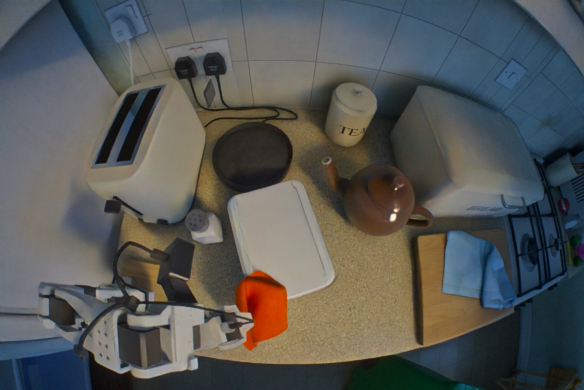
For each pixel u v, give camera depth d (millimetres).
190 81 422
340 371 1032
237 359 331
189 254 197
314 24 314
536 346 745
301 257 338
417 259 392
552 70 198
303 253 341
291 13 293
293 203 371
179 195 369
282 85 470
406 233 426
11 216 150
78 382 658
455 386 383
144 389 901
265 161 462
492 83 339
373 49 353
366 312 368
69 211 291
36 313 175
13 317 119
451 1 200
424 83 410
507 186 274
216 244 411
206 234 351
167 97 308
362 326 358
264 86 473
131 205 309
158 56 355
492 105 406
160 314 132
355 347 343
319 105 532
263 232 351
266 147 475
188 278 181
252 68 420
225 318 180
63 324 116
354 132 442
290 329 357
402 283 388
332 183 388
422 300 355
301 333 354
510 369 865
